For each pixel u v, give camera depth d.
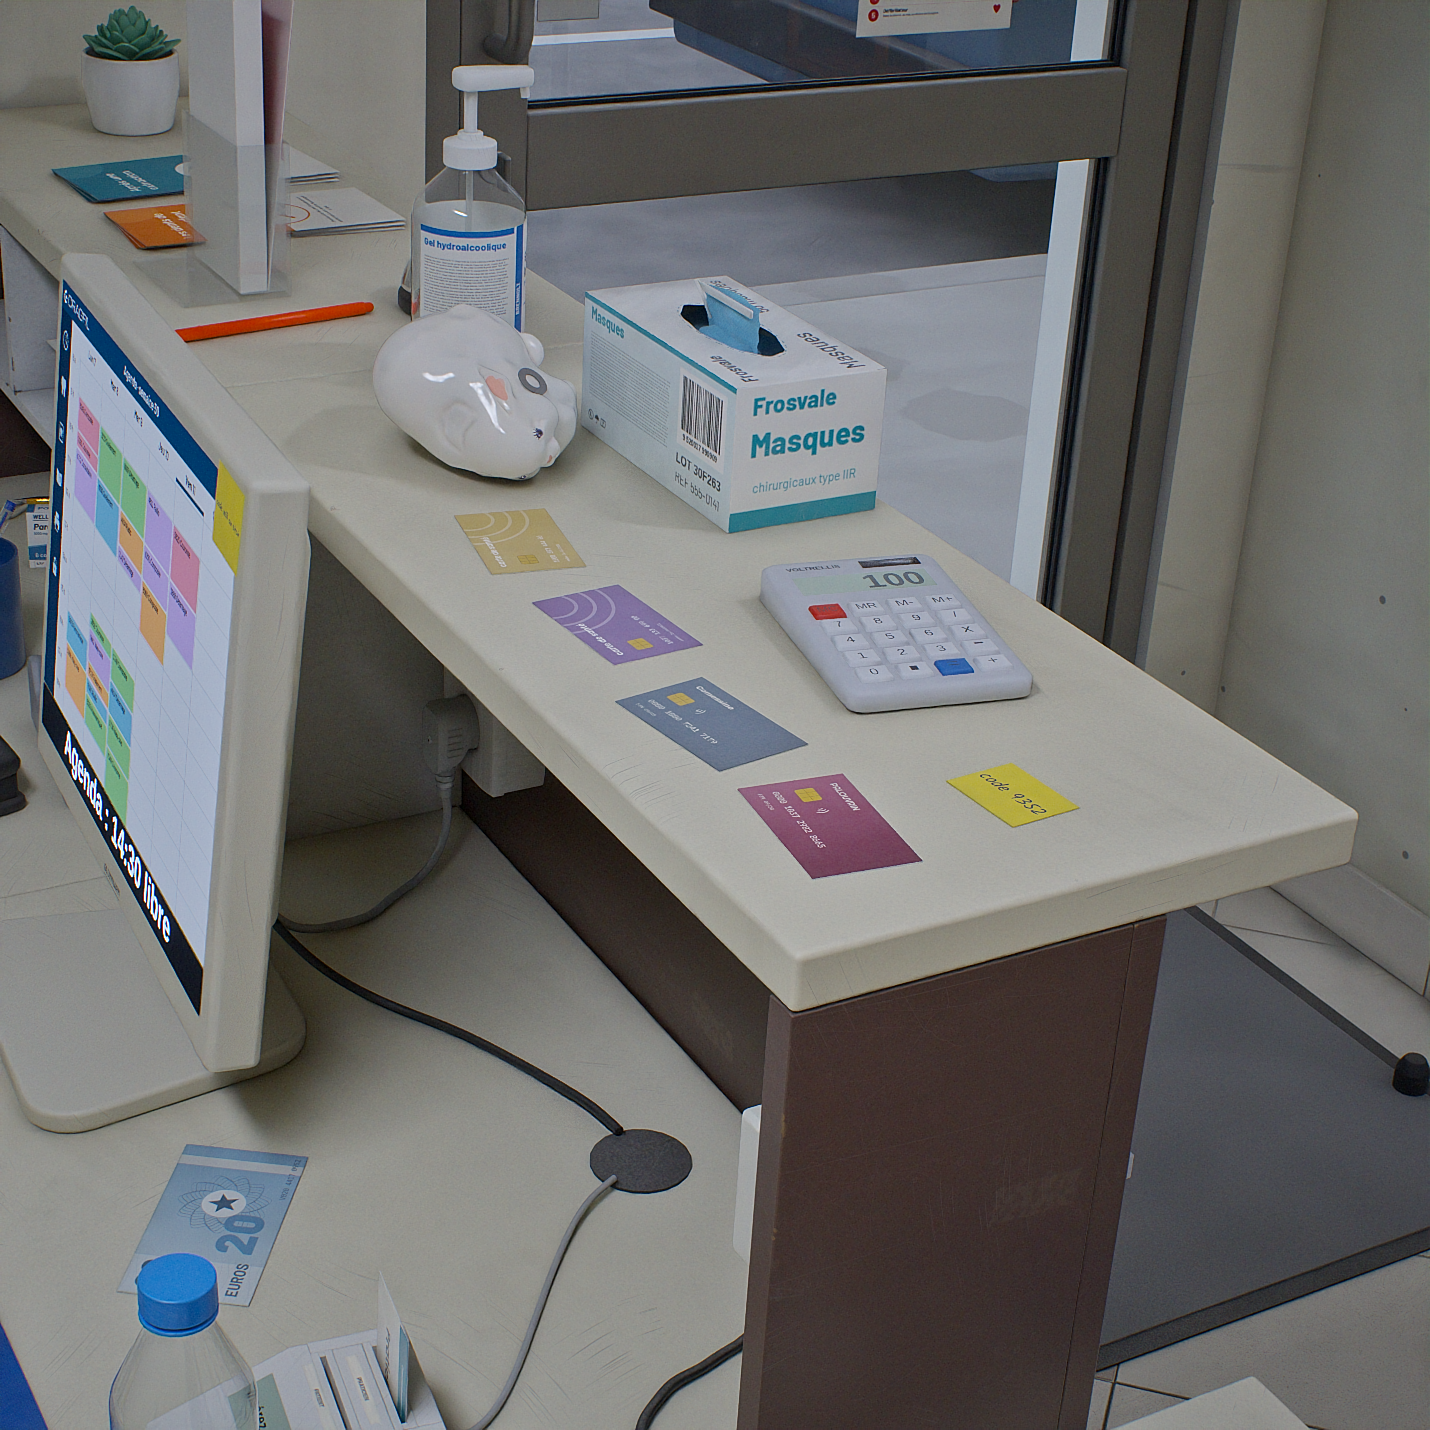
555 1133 1.496
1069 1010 1.144
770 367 1.445
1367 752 3.093
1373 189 2.916
